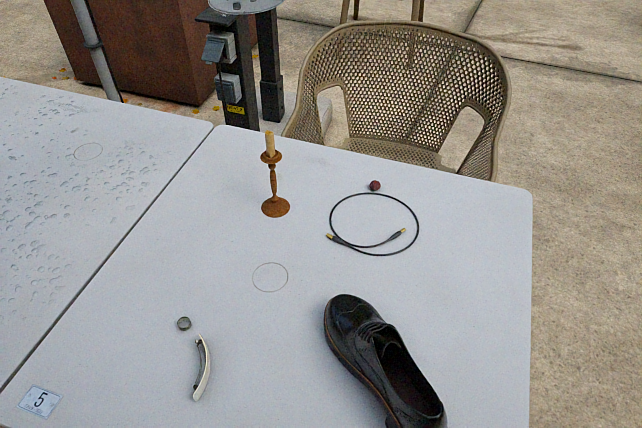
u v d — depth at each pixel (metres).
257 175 0.996
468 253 0.852
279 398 0.666
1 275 0.810
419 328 0.745
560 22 3.221
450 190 0.968
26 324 0.744
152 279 0.807
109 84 1.576
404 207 0.933
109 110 1.161
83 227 0.890
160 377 0.686
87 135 1.090
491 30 3.121
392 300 0.781
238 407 0.656
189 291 0.791
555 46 2.972
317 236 0.878
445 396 0.669
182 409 0.654
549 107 2.488
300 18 3.224
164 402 0.660
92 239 0.869
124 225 0.894
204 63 2.359
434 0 3.459
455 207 0.934
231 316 0.758
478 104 1.357
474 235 0.883
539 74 2.726
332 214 0.918
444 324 0.750
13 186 0.967
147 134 1.093
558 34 3.091
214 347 0.720
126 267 0.825
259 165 1.019
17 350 0.713
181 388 0.675
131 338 0.729
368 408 0.657
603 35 3.090
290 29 3.105
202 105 2.475
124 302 0.775
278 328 0.743
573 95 2.572
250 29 2.769
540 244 1.824
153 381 0.681
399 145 1.533
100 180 0.982
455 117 1.426
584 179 2.090
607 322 1.584
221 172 1.002
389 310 0.768
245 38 1.586
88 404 0.657
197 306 0.770
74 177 0.988
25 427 0.634
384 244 0.866
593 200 1.997
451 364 0.703
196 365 0.699
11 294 0.783
